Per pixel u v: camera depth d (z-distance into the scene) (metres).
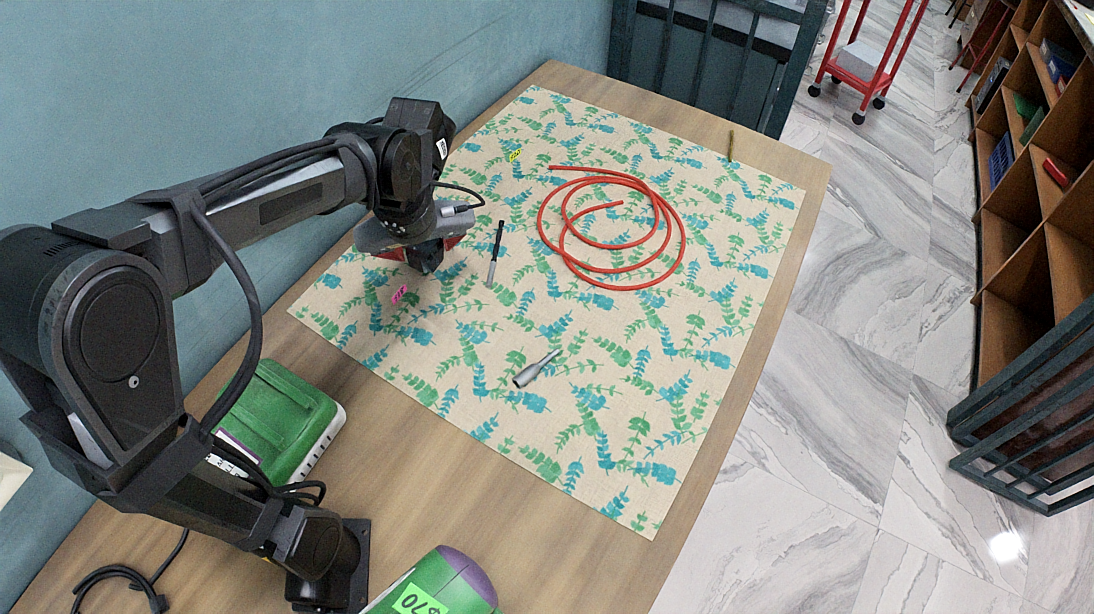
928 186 2.187
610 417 0.586
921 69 2.908
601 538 0.509
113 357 0.170
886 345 1.674
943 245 1.962
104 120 0.374
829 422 1.514
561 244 0.725
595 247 0.731
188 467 0.224
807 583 1.237
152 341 0.190
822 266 1.880
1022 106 1.994
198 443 0.224
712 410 0.589
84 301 0.153
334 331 0.650
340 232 0.745
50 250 0.161
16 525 0.408
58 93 0.325
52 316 0.143
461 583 0.310
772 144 0.879
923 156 2.326
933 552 1.251
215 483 0.268
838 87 2.661
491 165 0.831
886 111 2.550
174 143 0.451
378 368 0.620
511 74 0.949
